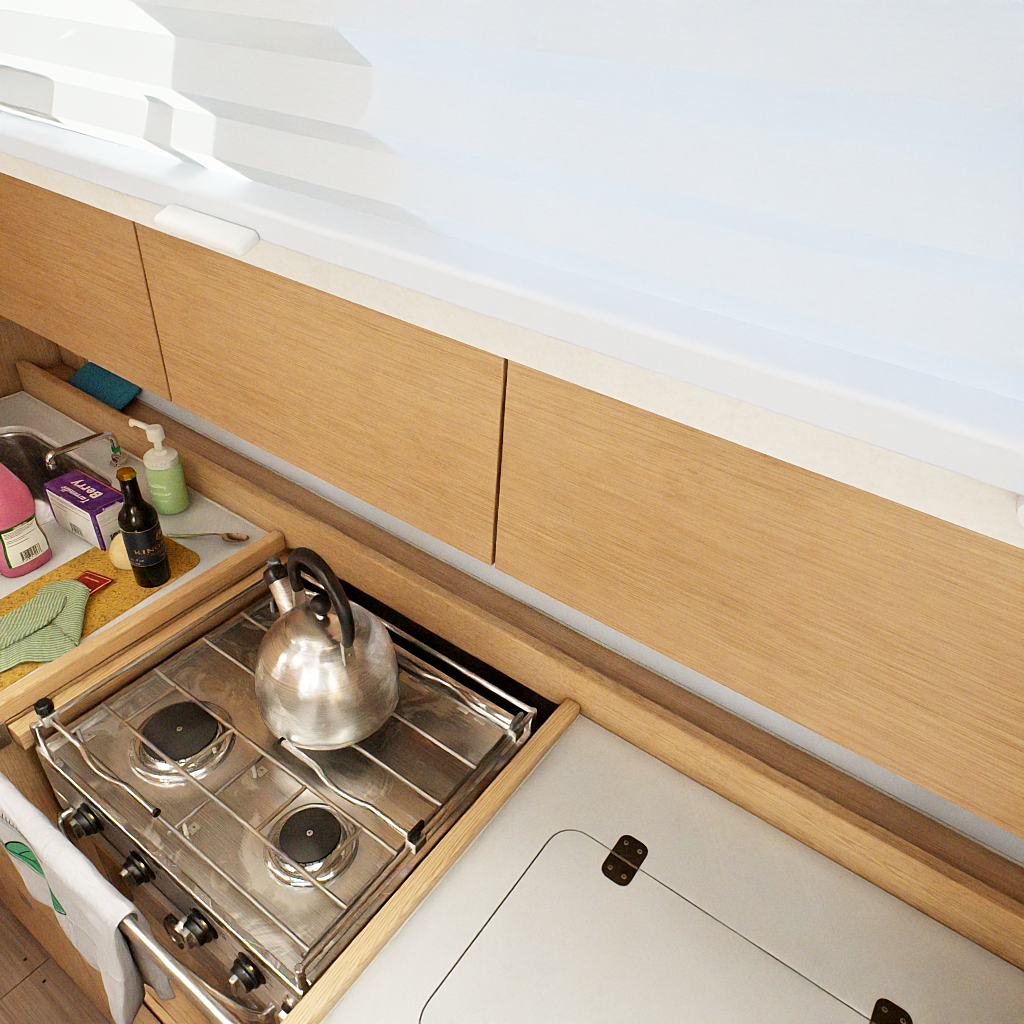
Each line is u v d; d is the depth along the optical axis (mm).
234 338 1027
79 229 1128
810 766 991
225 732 1033
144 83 347
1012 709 632
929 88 164
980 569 597
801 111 187
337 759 1052
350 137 298
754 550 707
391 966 801
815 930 857
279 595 1071
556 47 210
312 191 343
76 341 1289
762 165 204
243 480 1359
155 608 1164
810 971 822
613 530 794
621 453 745
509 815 947
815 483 644
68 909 919
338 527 1326
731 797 980
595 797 974
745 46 182
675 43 191
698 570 754
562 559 856
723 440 675
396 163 298
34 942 1649
